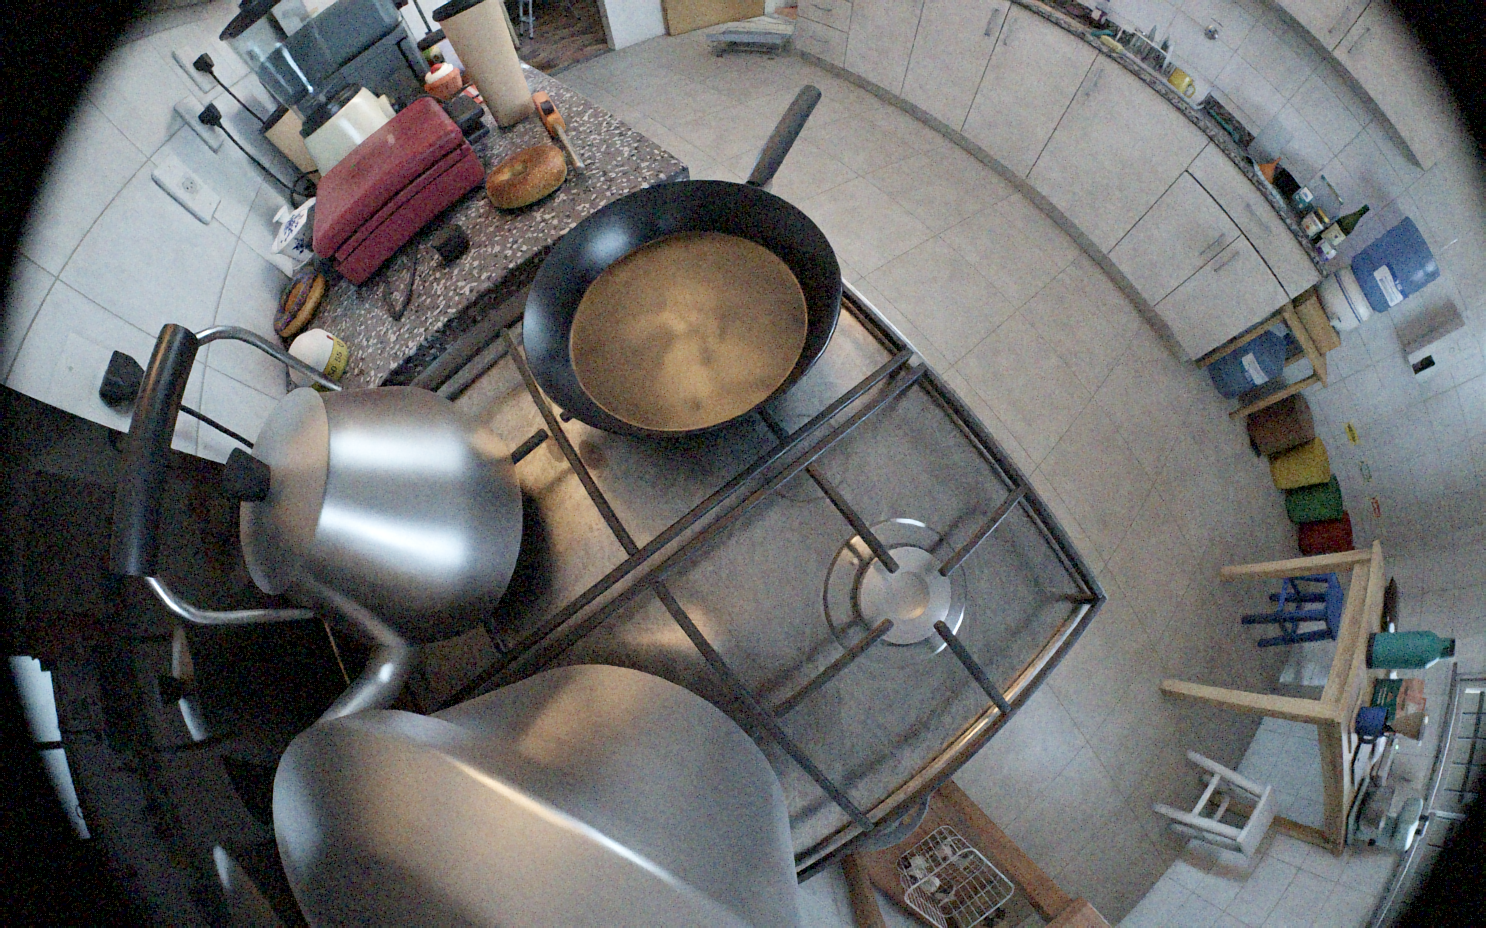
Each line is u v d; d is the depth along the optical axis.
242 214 0.215
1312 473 0.906
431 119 0.261
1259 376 1.026
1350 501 0.777
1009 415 1.218
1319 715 0.309
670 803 0.101
